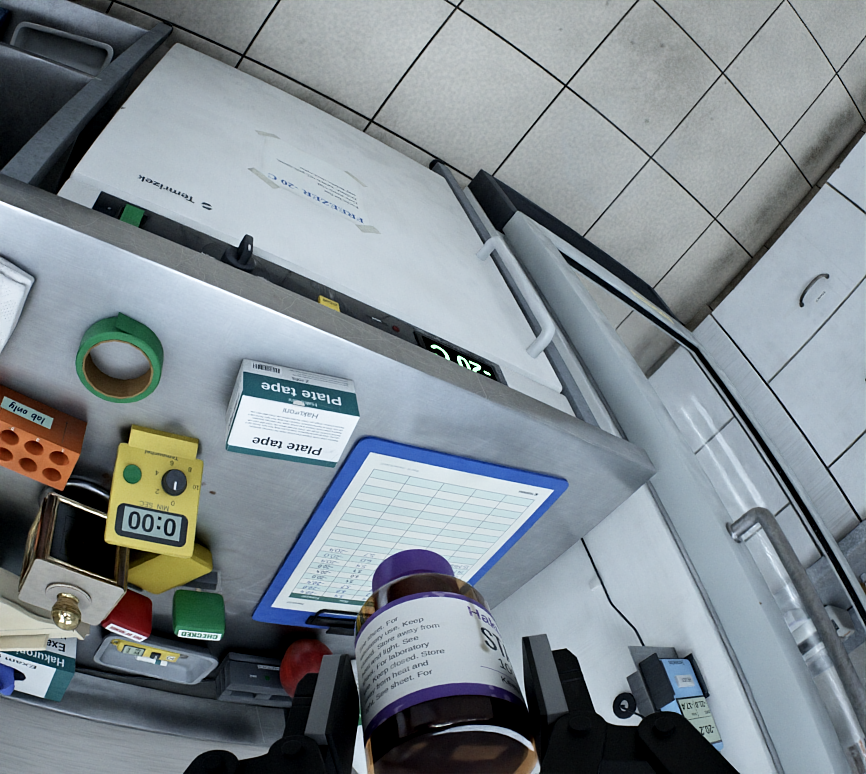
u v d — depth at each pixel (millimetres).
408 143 1259
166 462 469
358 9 1037
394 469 550
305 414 437
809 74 1242
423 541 635
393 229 797
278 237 589
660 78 1229
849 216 1274
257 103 874
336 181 804
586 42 1152
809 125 1352
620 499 666
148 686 789
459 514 615
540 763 137
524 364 731
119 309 393
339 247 656
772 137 1370
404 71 1146
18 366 401
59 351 402
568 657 157
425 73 1156
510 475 590
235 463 513
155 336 411
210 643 718
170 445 473
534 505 631
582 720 123
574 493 638
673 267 1616
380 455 535
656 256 1580
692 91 1260
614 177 1397
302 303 450
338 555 624
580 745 117
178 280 390
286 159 758
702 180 1437
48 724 658
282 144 792
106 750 687
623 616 646
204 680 787
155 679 767
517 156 1323
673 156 1378
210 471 514
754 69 1227
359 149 995
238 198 599
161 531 450
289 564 621
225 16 989
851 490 1118
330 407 444
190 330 418
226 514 555
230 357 440
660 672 521
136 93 646
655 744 112
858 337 1197
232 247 505
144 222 465
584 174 1380
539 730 135
